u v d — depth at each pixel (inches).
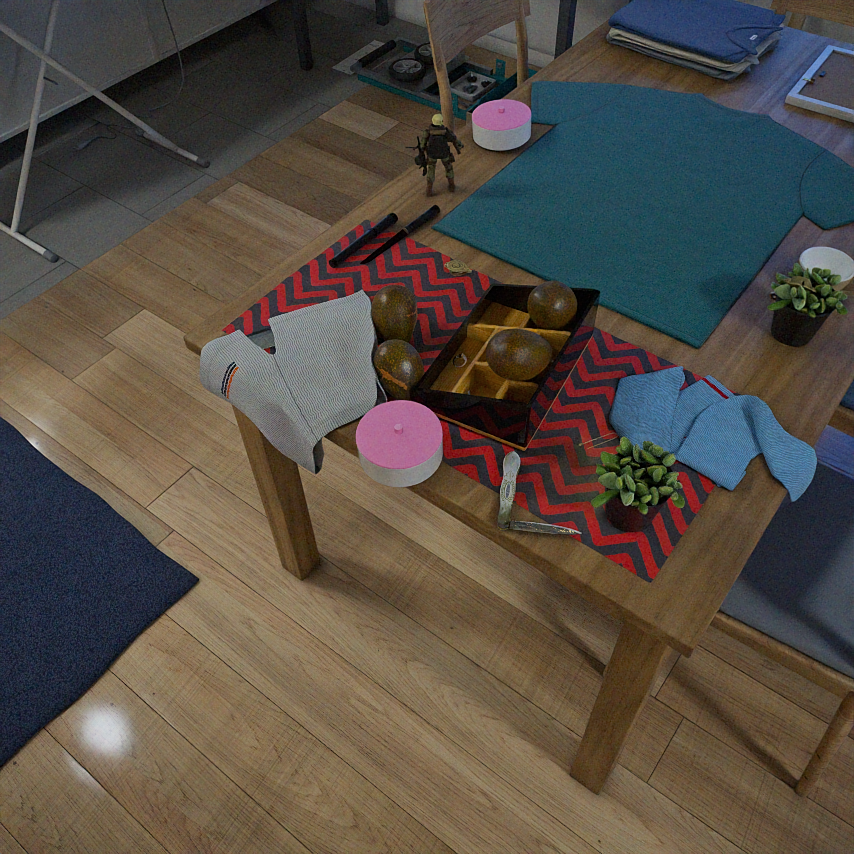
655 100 69.36
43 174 116.72
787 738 64.43
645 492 39.05
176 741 65.17
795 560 54.09
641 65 73.62
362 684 67.88
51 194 113.54
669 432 45.92
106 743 65.17
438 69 80.58
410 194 61.67
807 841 59.67
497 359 43.15
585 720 65.60
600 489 44.01
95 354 93.26
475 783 62.70
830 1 85.34
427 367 50.06
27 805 62.32
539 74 72.93
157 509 79.51
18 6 108.92
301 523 68.83
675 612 39.38
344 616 71.86
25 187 104.92
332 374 49.63
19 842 60.67
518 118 64.02
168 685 68.16
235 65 136.23
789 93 68.65
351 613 72.03
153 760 64.26
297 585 73.90
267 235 106.71
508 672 68.28
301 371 49.80
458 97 128.25
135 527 77.51
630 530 42.05
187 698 67.41
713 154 64.00
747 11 75.34
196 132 123.12
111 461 83.34
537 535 42.29
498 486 44.28
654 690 67.06
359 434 44.33
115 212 110.59
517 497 43.79
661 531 42.26
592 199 60.53
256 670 68.84
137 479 81.82
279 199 111.76
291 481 64.31
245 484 81.17
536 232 58.14
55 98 118.95
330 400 48.27
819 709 65.82
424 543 76.44
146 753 64.61
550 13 127.26
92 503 79.56
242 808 61.86
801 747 63.96
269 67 135.56
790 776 62.60
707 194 60.65
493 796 62.07
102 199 112.59
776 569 53.69
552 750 64.17
